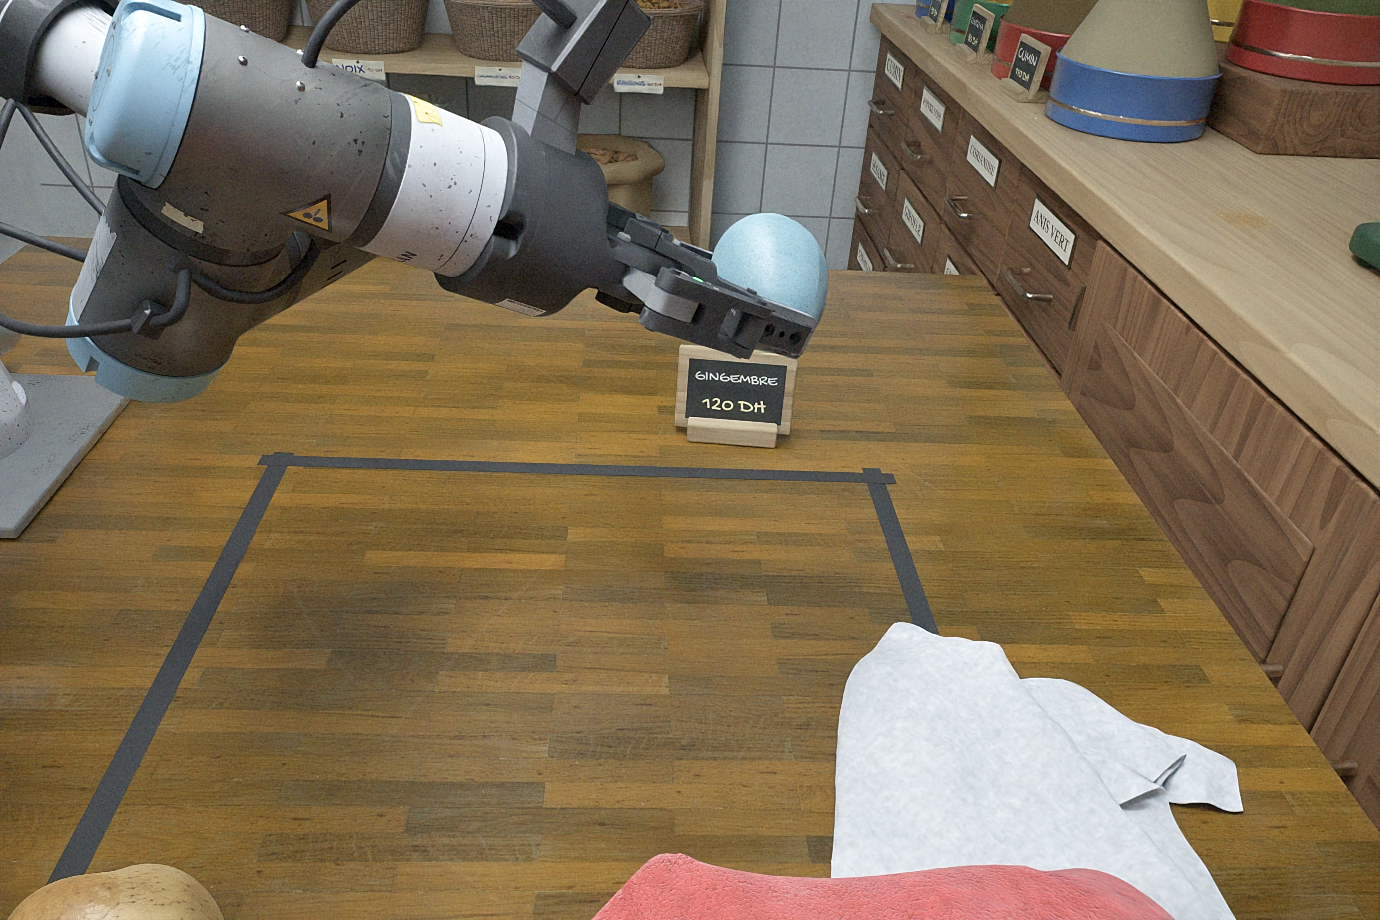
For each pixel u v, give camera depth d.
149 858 0.504
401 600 0.671
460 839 0.523
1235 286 0.905
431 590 0.681
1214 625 0.698
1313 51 1.260
